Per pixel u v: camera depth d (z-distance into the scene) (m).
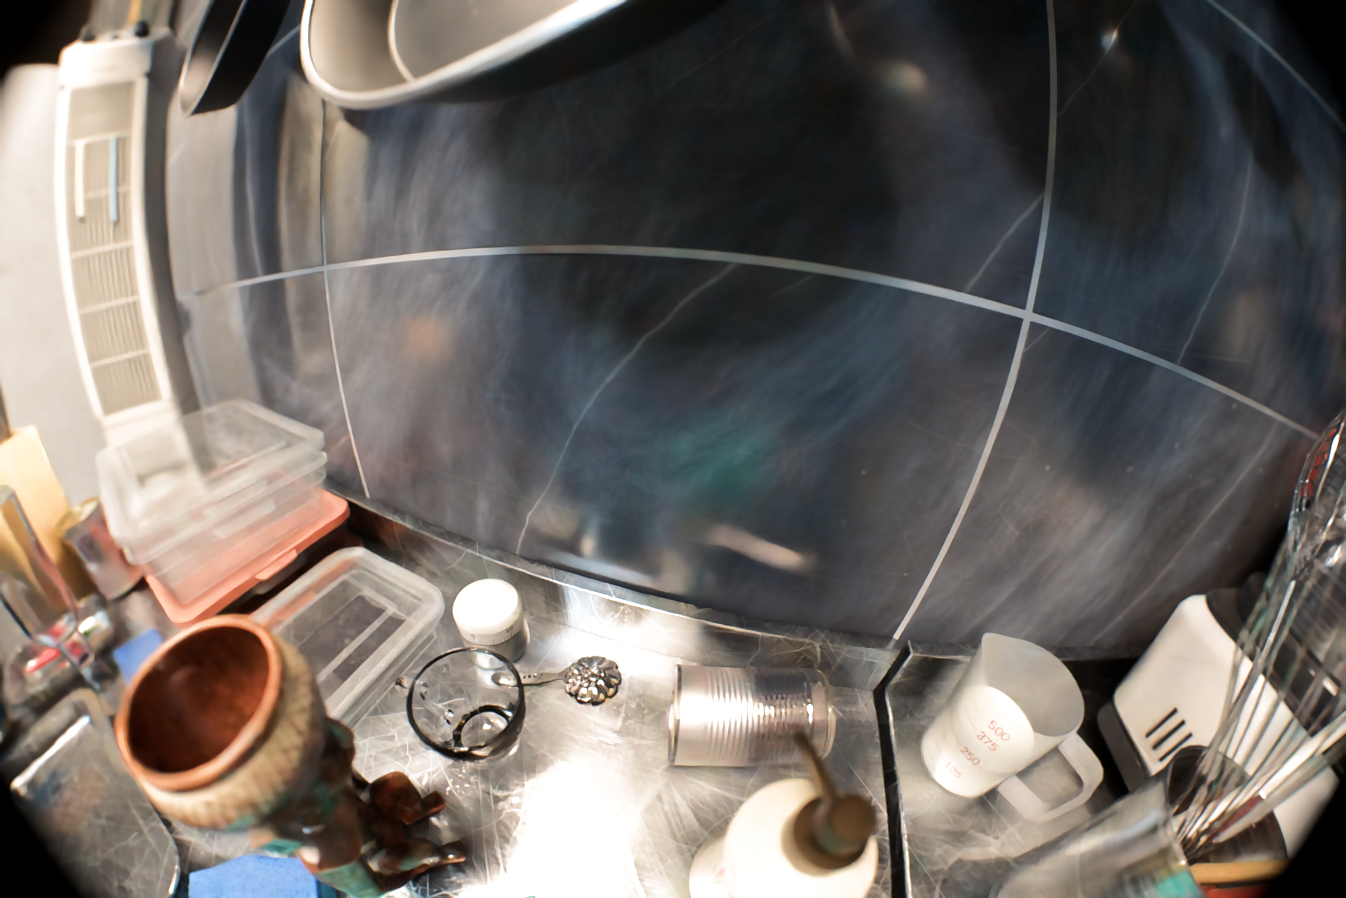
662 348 0.246
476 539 0.366
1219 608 0.121
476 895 0.126
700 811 0.199
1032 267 0.167
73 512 0.151
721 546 0.291
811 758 0.109
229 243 0.333
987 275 0.178
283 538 0.296
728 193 0.201
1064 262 0.158
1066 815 0.139
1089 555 0.212
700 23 0.162
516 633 0.295
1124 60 0.090
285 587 0.297
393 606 0.327
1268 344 0.102
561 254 0.238
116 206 0.172
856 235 0.192
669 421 0.263
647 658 0.323
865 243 0.193
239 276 0.346
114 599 0.179
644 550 0.311
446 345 0.288
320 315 0.320
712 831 0.185
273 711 0.072
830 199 0.189
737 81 0.174
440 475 0.346
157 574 0.190
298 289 0.317
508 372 0.282
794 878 0.088
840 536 0.263
